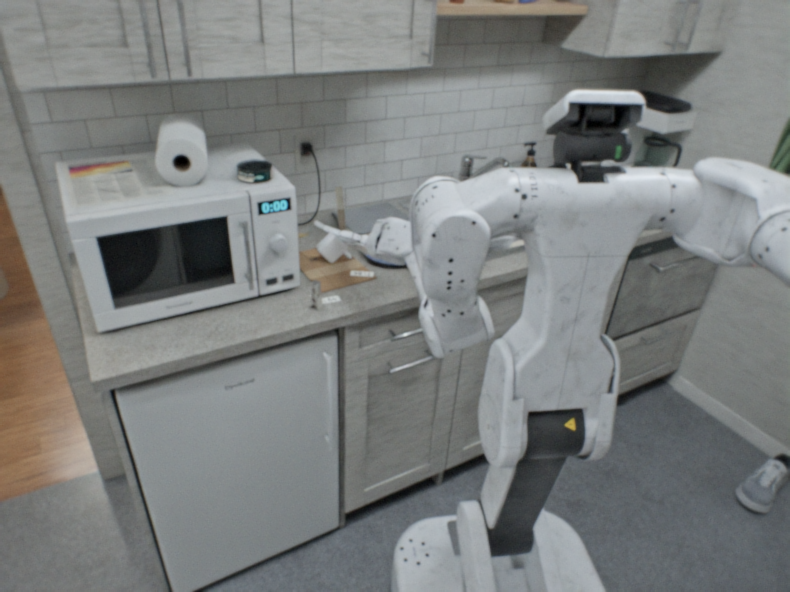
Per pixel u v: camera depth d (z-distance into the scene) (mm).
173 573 1595
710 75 2179
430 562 1431
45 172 1478
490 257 1702
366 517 1974
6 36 1062
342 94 1779
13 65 1088
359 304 1453
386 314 1510
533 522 1286
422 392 1765
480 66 1981
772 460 2144
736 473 2225
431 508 2019
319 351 1455
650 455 2285
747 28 2026
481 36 1924
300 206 1901
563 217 870
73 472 2075
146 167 1401
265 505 1647
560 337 968
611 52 1835
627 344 2255
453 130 2058
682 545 1939
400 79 1853
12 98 1374
